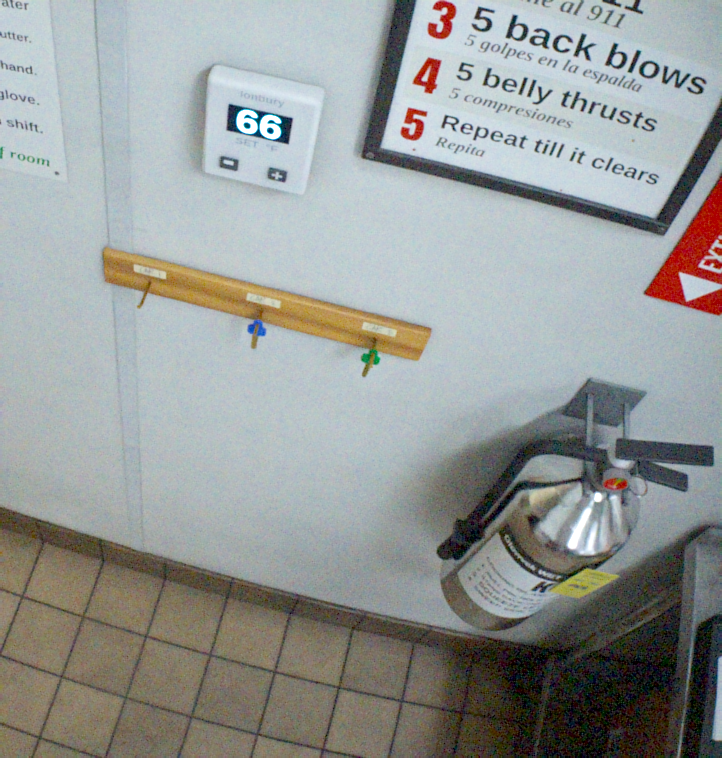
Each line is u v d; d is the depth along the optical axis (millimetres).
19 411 1486
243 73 750
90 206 977
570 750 1492
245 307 1020
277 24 708
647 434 999
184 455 1424
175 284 1026
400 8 646
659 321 836
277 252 943
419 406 1100
